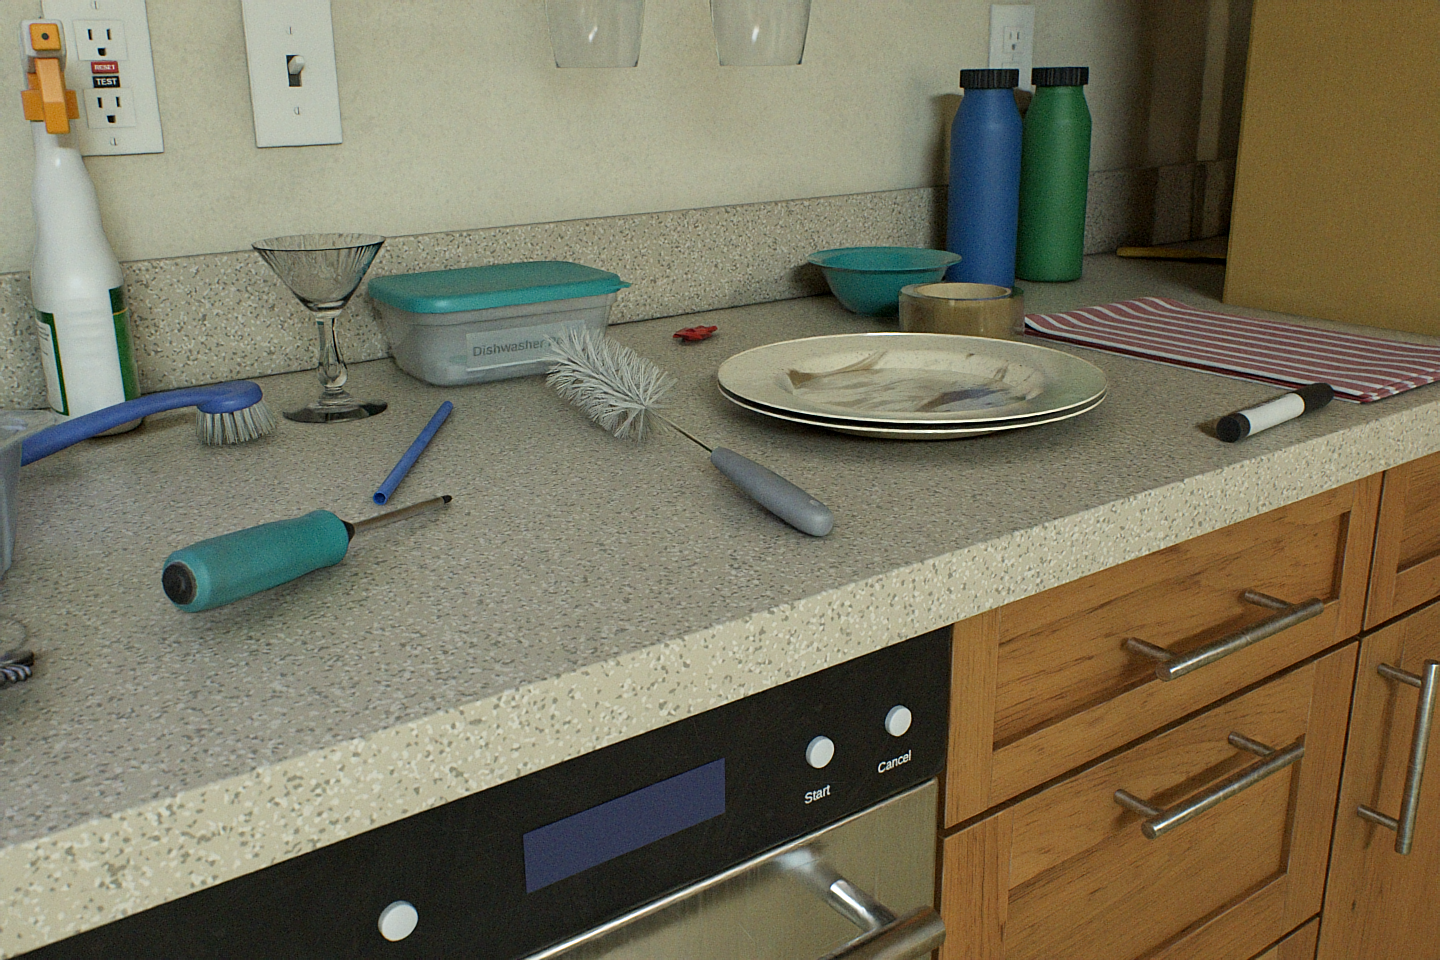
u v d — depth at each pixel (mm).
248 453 872
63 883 451
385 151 1118
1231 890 1029
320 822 503
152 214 1022
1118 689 869
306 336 1094
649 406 869
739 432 906
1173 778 923
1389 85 1168
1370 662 1061
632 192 1271
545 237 1204
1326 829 1084
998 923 838
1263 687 969
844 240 1416
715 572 662
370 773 511
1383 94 1174
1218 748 951
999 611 766
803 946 722
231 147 1045
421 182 1144
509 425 930
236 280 1051
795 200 1370
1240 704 955
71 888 453
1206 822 981
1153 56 1676
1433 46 1133
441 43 1126
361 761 508
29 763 490
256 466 844
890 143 1450
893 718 711
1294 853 1060
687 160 1299
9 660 537
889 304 1272
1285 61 1239
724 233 1321
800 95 1362
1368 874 1153
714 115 1306
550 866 599
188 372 1045
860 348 1042
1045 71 1417
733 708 645
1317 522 975
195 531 729
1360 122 1194
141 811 461
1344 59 1195
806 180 1393
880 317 1291
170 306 1026
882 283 1254
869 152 1435
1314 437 876
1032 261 1469
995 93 1356
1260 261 1297
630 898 634
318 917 535
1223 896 1023
